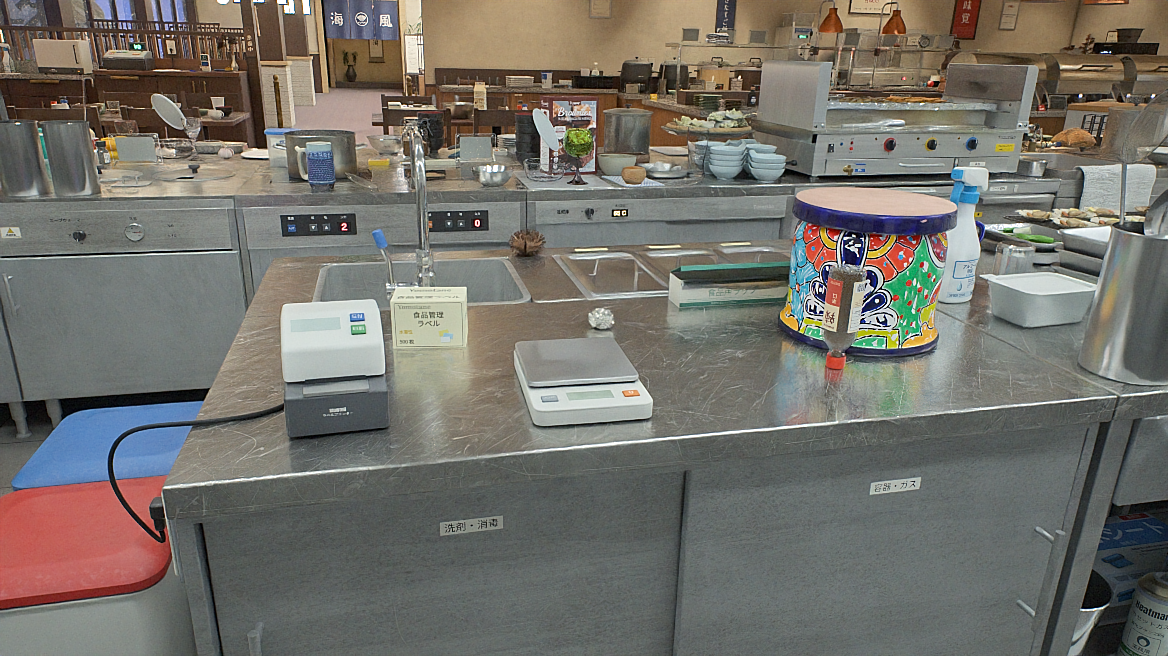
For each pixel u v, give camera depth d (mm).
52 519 1281
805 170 3029
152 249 2463
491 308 1391
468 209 2654
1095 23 9491
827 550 1073
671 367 1149
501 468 898
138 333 2518
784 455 1000
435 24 8058
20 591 1132
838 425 992
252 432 931
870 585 1114
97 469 1439
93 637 1184
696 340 1259
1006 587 1181
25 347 2453
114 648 1200
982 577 1162
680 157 3579
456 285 1716
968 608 1176
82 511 1304
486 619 1004
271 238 2535
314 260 1671
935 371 1157
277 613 931
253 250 2539
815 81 2894
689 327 1318
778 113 3178
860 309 1120
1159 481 1176
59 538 1233
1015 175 3242
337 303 1005
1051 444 1106
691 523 1004
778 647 1111
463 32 8145
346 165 2806
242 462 864
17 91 7005
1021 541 1156
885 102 3164
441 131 3494
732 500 1007
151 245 2459
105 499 1339
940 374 1146
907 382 1116
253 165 3060
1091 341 1162
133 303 2484
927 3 9235
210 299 2535
